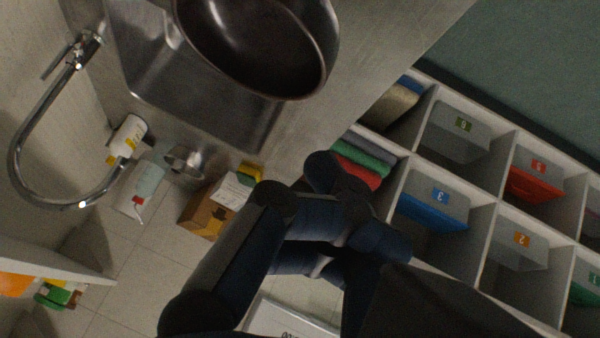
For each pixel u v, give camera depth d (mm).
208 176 1552
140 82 1133
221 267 118
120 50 949
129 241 1801
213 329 105
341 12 556
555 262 1850
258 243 129
